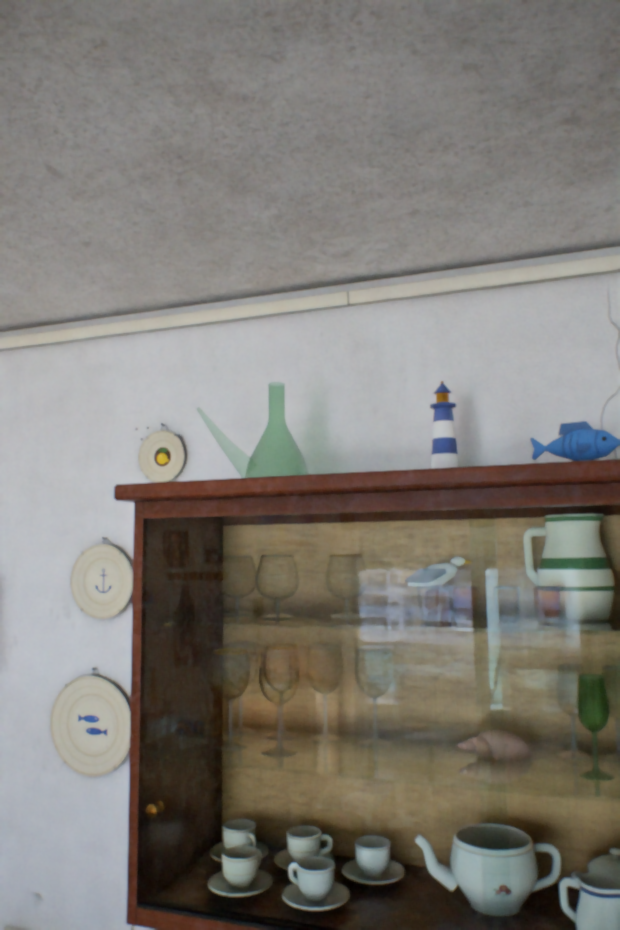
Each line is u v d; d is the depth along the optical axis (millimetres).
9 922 1730
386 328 1580
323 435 1601
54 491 1823
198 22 829
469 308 1524
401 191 1215
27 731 1772
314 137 1057
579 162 1130
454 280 1524
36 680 1779
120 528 1747
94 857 1674
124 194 1216
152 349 1772
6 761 1782
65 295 1674
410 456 1531
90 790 1697
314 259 1486
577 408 1431
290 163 1126
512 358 1483
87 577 1754
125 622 1714
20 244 1404
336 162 1124
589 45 872
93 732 1702
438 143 1075
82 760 1700
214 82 934
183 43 863
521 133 1052
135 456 1755
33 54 879
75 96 959
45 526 1820
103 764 1679
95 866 1671
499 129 1042
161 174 1154
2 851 1758
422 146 1083
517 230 1363
